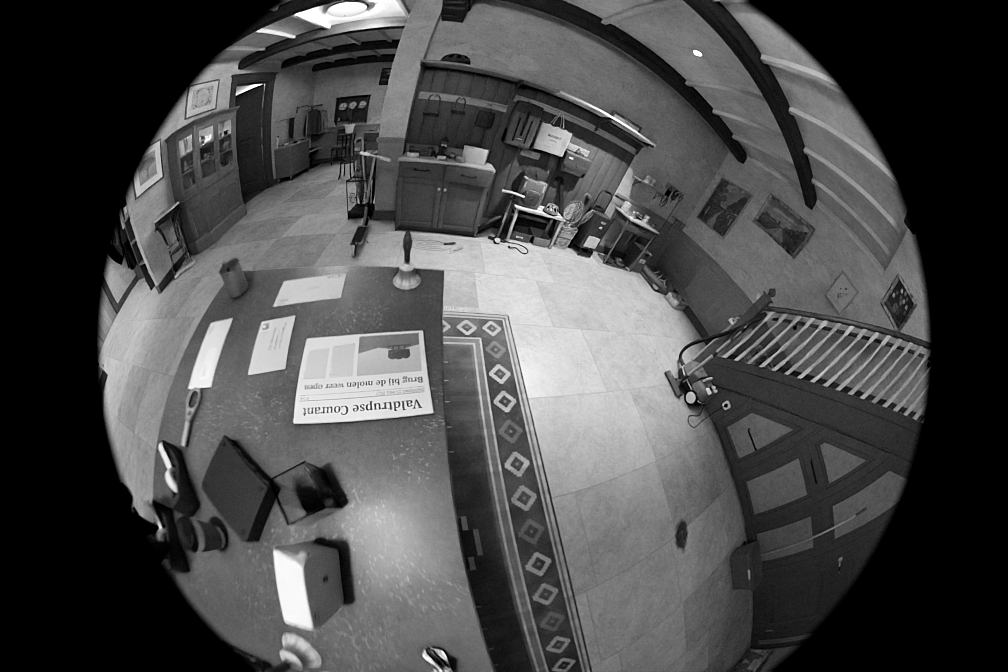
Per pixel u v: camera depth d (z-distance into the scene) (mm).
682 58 603
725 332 1713
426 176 1742
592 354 1832
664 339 2389
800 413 914
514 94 1425
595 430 1406
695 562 880
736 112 849
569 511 1041
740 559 770
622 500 1140
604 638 529
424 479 345
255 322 370
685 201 2638
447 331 1533
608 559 887
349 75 1926
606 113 1490
